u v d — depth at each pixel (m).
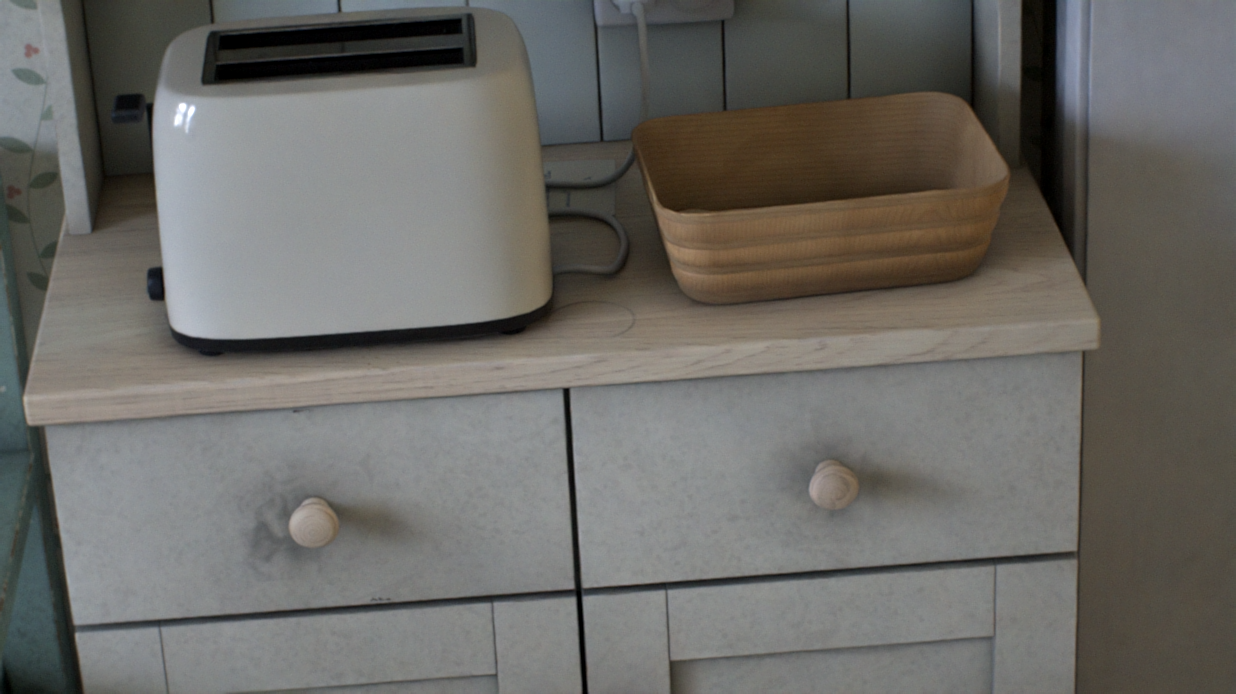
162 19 2.375
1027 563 2.226
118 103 2.128
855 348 2.126
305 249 2.096
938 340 2.128
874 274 2.171
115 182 2.419
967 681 2.277
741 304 2.174
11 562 2.315
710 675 2.259
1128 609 2.479
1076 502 2.206
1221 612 2.486
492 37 2.130
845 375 2.148
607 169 2.394
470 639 2.223
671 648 2.238
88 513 2.157
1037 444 2.183
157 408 2.111
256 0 2.374
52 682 2.571
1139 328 2.367
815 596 2.226
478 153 2.079
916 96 2.296
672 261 2.176
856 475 2.184
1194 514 2.443
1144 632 2.489
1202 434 2.412
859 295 2.178
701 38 2.412
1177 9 2.253
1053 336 2.132
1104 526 2.443
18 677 2.566
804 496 2.189
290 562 2.185
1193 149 2.303
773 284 2.164
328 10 2.381
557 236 2.290
